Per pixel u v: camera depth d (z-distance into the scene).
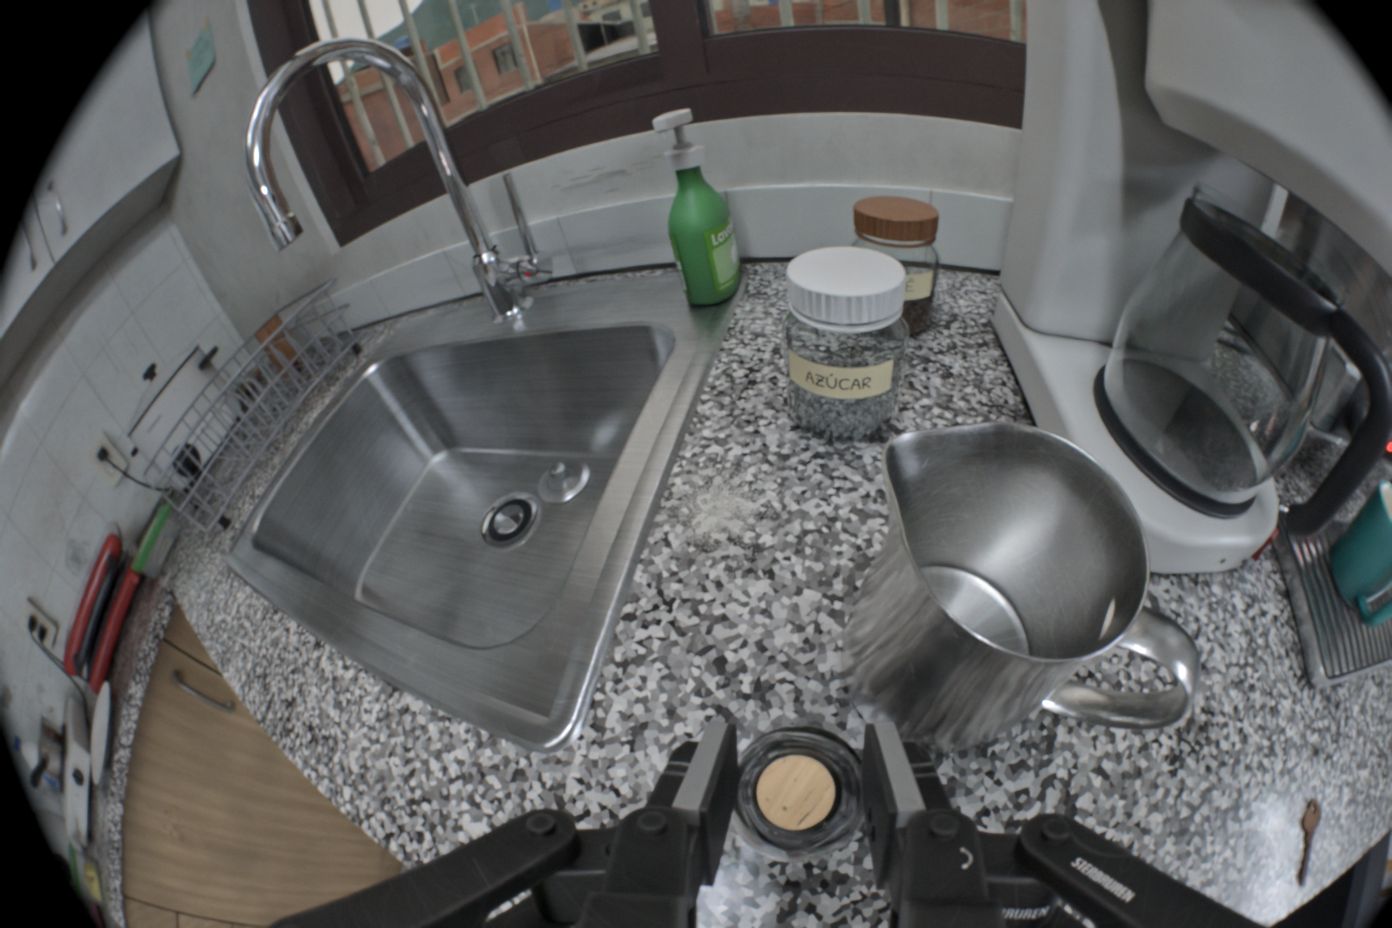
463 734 0.185
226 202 0.366
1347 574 0.101
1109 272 0.196
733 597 0.215
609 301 0.423
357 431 0.464
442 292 0.538
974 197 0.329
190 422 0.413
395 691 0.201
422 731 0.186
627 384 0.445
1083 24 0.090
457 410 0.532
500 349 0.439
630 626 0.213
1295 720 0.097
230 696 0.411
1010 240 0.252
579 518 0.481
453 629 0.414
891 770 0.077
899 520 0.106
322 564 0.415
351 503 0.461
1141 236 0.169
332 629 0.226
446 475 0.565
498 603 0.428
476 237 0.369
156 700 0.255
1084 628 0.118
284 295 0.569
